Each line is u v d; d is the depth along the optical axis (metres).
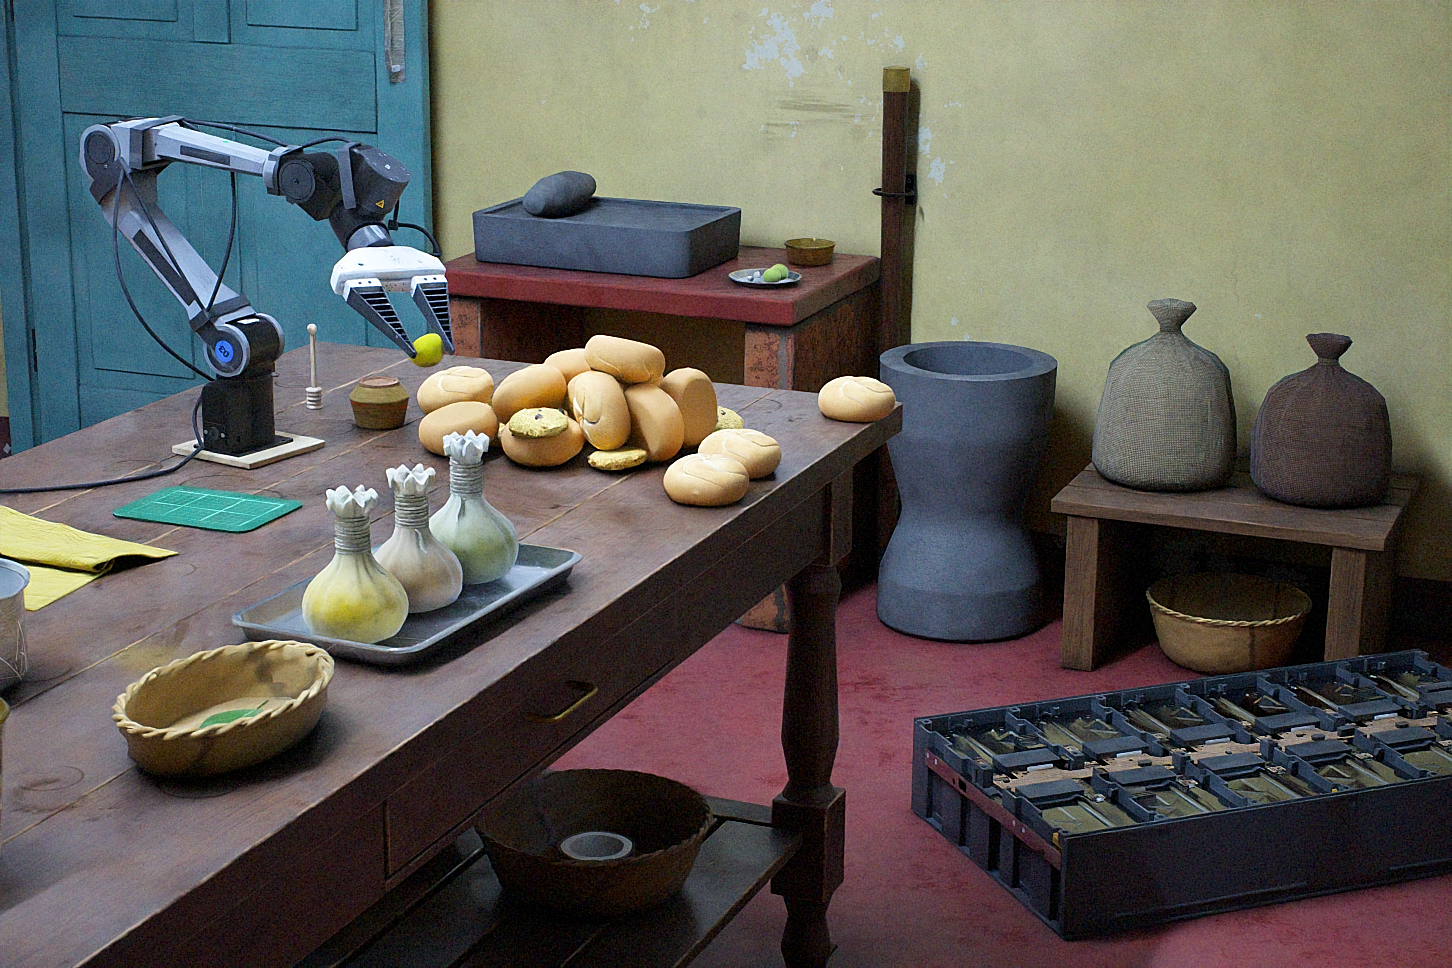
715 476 2.881
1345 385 4.591
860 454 3.243
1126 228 4.953
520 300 4.938
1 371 5.989
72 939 1.819
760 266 5.040
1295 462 4.604
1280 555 4.999
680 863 3.191
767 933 3.657
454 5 5.388
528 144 5.403
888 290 5.096
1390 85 4.697
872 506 5.236
